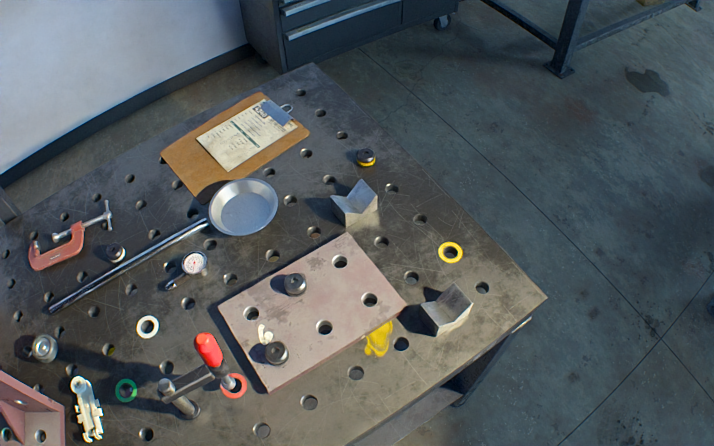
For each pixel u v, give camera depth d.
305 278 0.952
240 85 2.608
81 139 2.401
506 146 2.335
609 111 2.507
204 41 2.492
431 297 0.949
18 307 0.919
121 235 1.033
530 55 2.773
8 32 1.698
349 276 0.955
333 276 0.955
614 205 2.134
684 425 1.522
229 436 0.792
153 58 2.364
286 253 1.007
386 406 0.828
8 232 1.037
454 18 2.986
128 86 2.383
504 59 2.739
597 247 2.005
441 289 0.959
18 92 1.945
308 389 0.846
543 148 2.332
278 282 0.947
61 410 0.783
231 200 1.067
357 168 1.134
